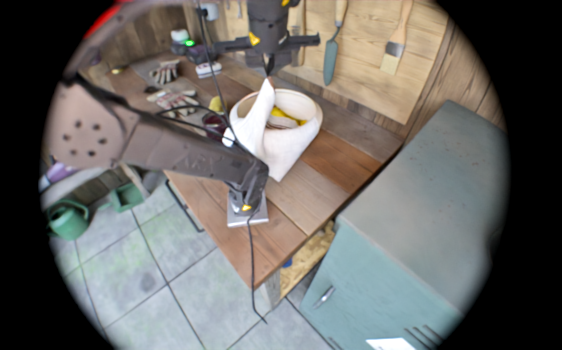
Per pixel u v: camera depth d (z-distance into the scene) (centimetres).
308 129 46.7
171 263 120.7
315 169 54.8
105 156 16.1
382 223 25.7
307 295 66.8
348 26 54.7
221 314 102.9
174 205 148.5
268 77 39.1
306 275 115.8
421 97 52.4
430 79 48.1
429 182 29.7
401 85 53.0
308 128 46.7
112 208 147.0
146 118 20.3
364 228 25.3
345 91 67.9
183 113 71.6
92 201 149.6
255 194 38.5
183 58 113.9
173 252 125.3
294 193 49.6
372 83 59.2
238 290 110.9
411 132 59.9
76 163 14.5
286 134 44.9
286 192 49.8
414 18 41.3
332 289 43.0
